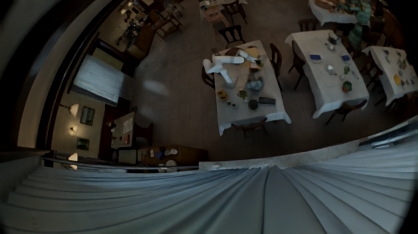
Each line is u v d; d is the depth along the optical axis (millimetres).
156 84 3971
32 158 190
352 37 902
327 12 998
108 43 3752
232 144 2316
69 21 310
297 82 1745
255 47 1671
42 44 182
